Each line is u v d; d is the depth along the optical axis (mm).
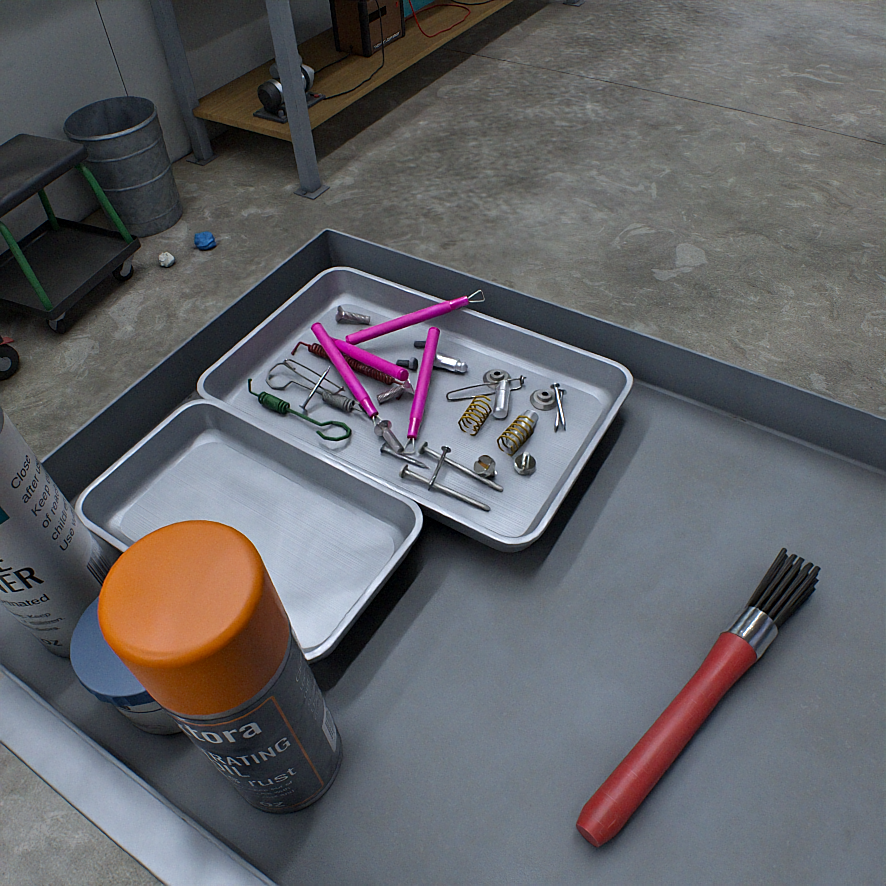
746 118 2754
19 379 1907
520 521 510
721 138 2649
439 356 609
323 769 388
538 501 521
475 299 654
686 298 2028
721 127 2707
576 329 613
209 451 563
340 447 561
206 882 392
